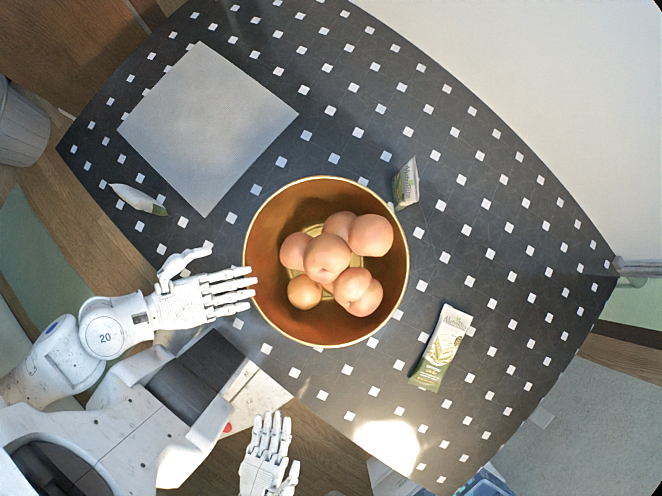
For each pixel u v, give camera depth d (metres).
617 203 0.644
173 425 0.472
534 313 0.781
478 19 0.569
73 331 0.428
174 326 0.535
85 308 0.465
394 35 0.804
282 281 0.763
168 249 0.785
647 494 0.465
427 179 0.791
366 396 0.774
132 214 0.788
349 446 1.468
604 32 0.356
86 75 1.025
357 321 0.706
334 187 0.691
